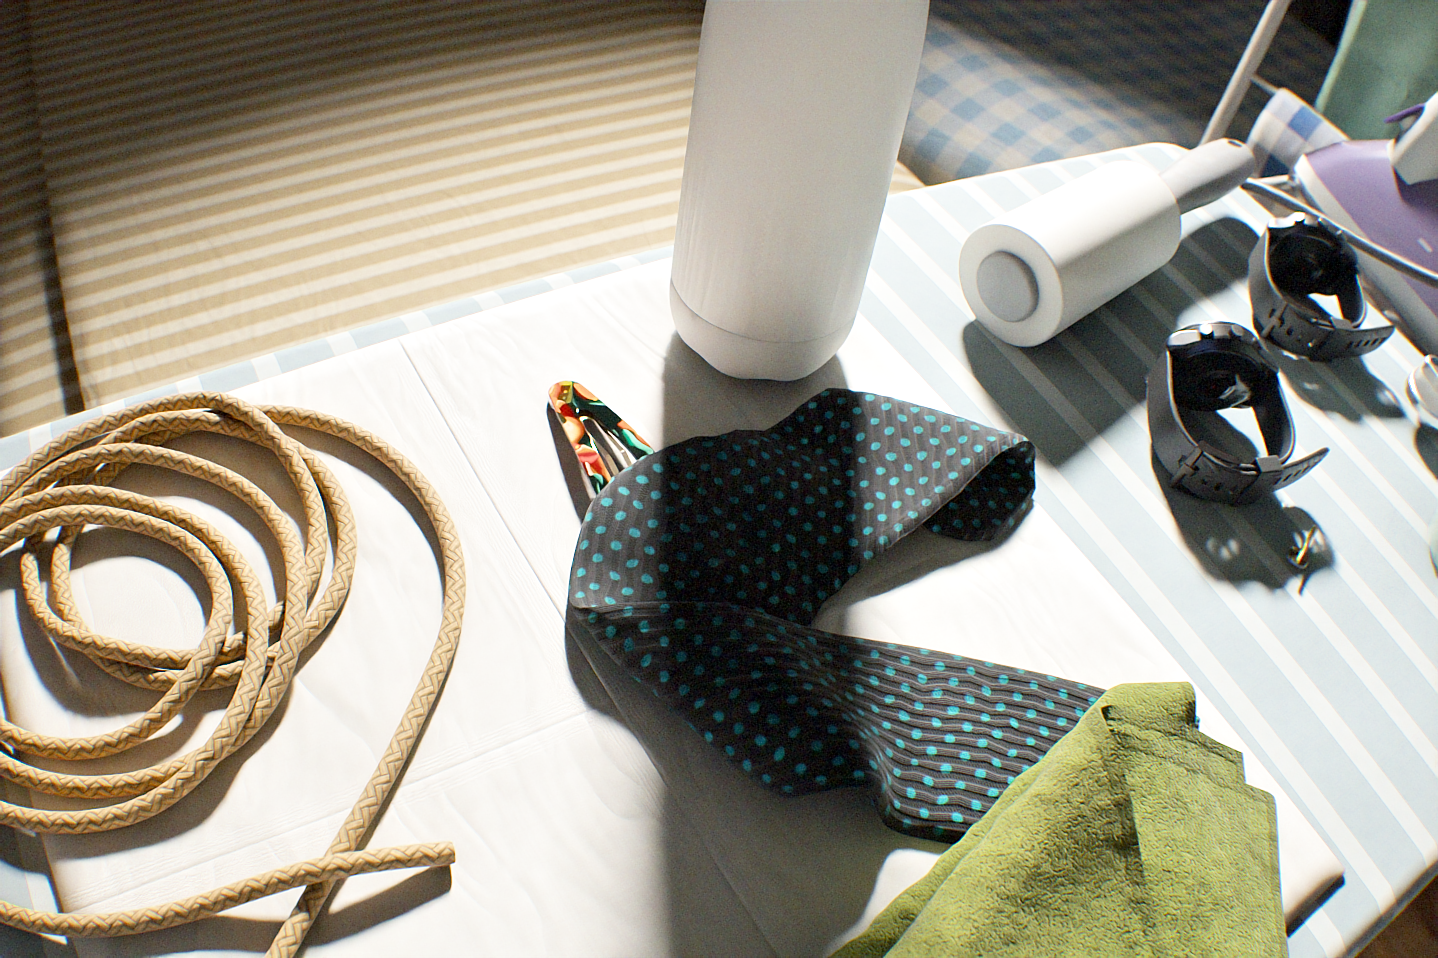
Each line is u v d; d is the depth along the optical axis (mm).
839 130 346
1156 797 312
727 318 407
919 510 386
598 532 370
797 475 395
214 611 334
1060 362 465
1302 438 453
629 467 386
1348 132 868
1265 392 433
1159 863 299
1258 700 362
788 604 365
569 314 450
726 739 322
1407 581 404
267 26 1110
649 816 318
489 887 299
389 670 340
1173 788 316
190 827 297
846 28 321
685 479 385
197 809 301
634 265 477
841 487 395
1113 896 290
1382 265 550
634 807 319
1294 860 319
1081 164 575
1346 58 842
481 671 344
